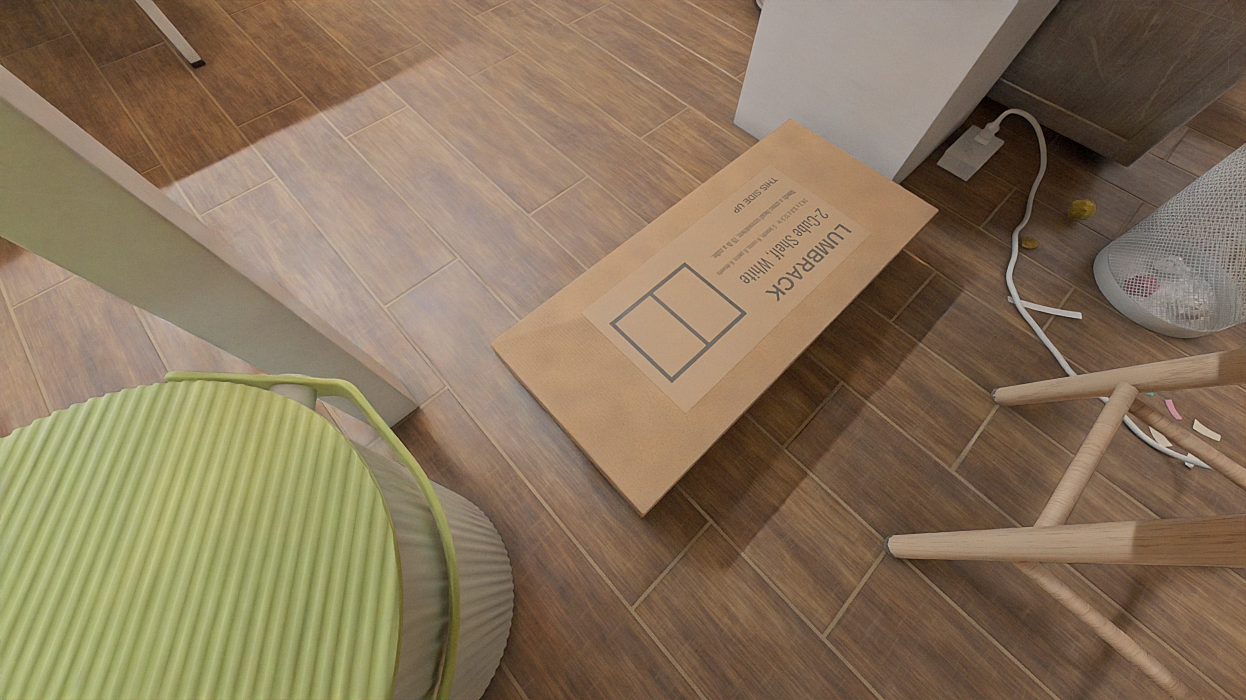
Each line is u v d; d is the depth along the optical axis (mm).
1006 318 748
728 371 572
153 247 301
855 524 601
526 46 1067
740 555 583
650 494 505
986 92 886
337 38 1073
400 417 647
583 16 1126
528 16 1122
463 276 772
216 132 925
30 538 254
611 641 540
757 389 562
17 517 261
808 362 707
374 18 1111
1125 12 740
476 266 782
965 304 758
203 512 261
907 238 672
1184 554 325
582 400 553
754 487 621
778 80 814
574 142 923
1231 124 969
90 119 938
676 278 635
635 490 507
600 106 974
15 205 244
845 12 666
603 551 584
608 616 551
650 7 1146
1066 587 434
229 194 850
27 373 685
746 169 733
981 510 611
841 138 795
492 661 481
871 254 658
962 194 870
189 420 286
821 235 672
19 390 673
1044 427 664
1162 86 761
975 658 536
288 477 273
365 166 886
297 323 420
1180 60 729
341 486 269
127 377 684
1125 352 721
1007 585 571
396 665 232
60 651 232
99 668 228
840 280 637
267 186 860
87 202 264
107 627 237
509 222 827
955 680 526
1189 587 572
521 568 574
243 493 266
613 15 1128
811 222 683
